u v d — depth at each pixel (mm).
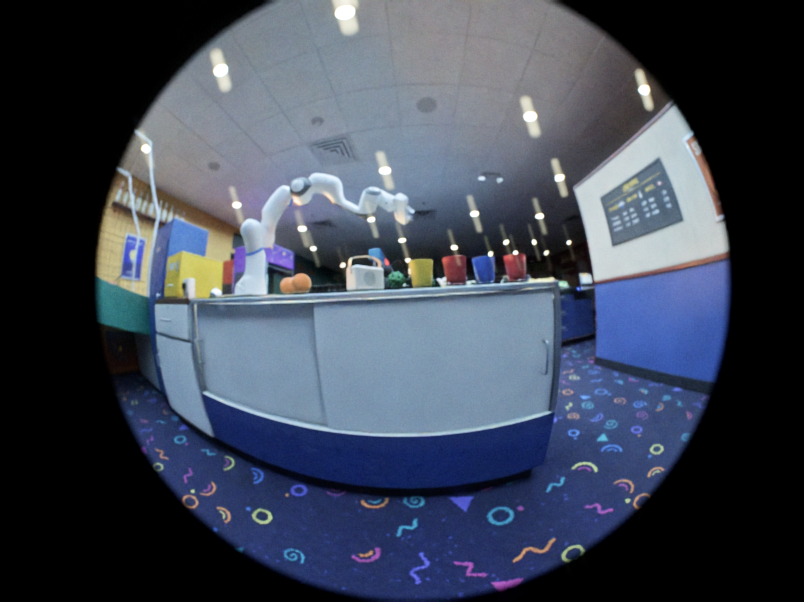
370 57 1052
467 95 1542
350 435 618
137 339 819
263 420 626
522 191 3553
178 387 626
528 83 1219
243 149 1767
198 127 1022
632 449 399
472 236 6480
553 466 607
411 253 8387
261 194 2945
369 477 595
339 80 1258
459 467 592
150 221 1402
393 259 9273
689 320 535
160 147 807
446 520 447
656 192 768
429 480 588
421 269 778
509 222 5241
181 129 857
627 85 582
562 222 4987
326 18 531
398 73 1273
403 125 2027
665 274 821
